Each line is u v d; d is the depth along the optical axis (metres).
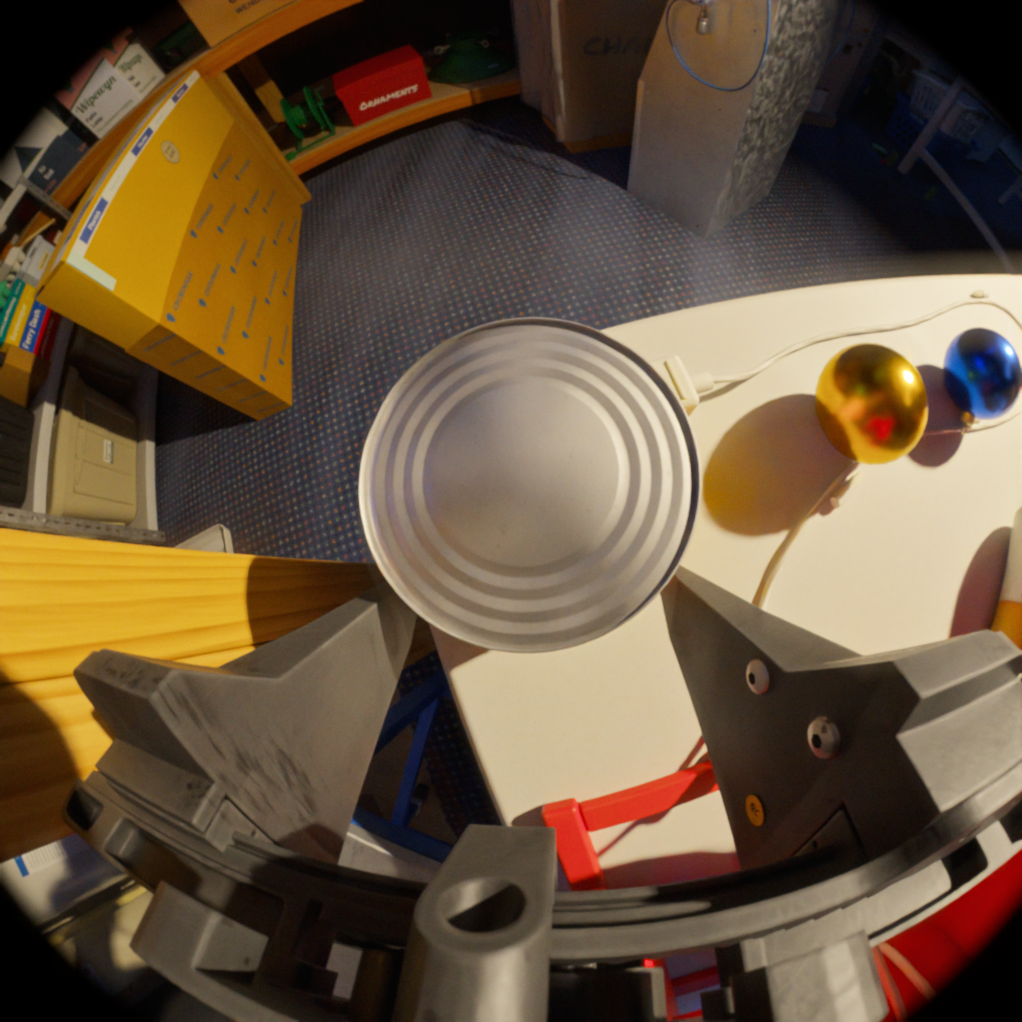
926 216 0.886
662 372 0.161
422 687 0.650
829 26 0.276
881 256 0.897
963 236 0.851
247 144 0.779
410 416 0.090
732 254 0.957
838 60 0.601
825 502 0.166
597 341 0.087
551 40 0.671
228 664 0.060
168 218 0.528
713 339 0.186
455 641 0.183
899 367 0.116
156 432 1.136
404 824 0.702
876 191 0.928
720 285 0.948
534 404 0.087
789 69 0.406
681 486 0.081
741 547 0.173
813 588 0.166
